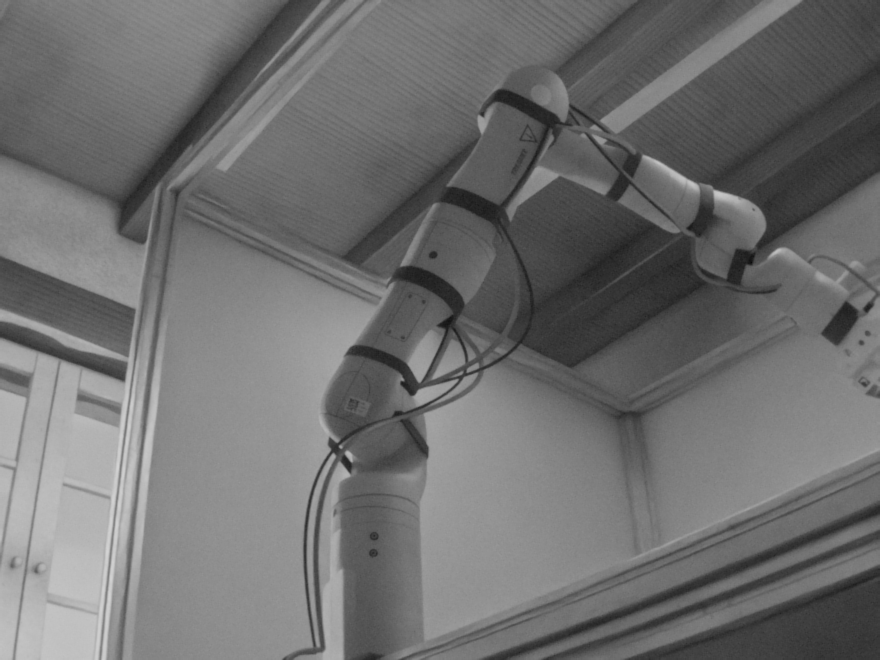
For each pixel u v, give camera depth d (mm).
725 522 684
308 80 2208
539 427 2297
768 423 2224
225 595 1560
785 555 635
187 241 1842
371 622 960
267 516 1686
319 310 1994
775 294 1278
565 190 2796
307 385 1883
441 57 2395
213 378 1742
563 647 751
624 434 2495
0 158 2571
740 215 1274
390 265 2888
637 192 1268
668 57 2408
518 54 2394
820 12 2287
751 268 1303
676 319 3218
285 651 1585
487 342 2243
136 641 1421
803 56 2403
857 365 1270
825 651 845
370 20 2295
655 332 3276
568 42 2366
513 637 781
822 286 1254
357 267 2064
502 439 2190
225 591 1564
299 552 1696
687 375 2405
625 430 2500
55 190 2645
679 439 2407
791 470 2133
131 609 1397
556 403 2382
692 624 671
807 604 632
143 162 2640
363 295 2087
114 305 2608
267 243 1941
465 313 3254
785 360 2246
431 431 2052
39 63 2337
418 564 1024
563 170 1292
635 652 699
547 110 1199
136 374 1596
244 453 1714
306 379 1888
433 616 1829
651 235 2910
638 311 3276
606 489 2362
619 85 2482
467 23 2312
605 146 1294
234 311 1844
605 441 2448
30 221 2566
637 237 2955
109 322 2573
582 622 734
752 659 846
